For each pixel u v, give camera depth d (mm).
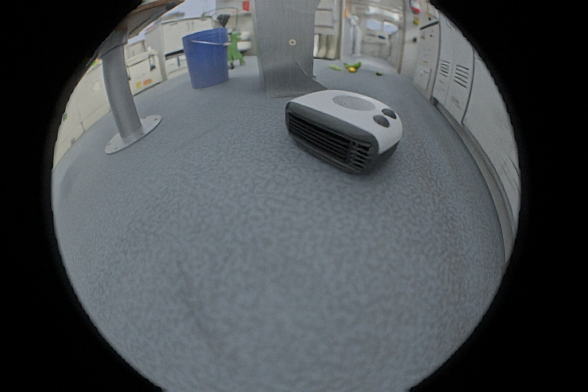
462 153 461
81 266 175
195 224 279
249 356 147
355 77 1152
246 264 235
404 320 164
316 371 133
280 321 181
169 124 581
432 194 320
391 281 207
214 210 300
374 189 332
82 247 207
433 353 109
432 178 357
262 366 139
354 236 263
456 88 516
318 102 369
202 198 319
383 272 218
